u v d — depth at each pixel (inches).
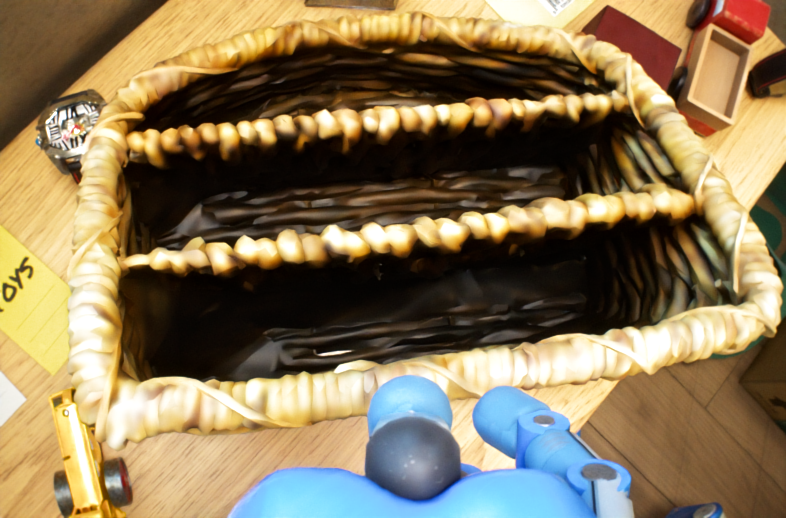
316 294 21.09
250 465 21.91
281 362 21.92
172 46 23.54
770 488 55.74
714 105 24.99
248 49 19.03
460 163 22.22
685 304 17.74
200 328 19.20
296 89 22.75
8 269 21.63
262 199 22.54
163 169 17.61
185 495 21.47
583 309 23.56
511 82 22.11
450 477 5.40
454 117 18.17
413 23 19.95
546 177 24.24
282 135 17.43
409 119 17.95
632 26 24.02
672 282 18.21
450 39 20.19
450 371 12.84
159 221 20.54
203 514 21.46
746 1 24.36
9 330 21.32
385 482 5.36
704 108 24.17
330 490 5.08
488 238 16.09
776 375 52.41
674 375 55.87
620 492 7.56
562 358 13.25
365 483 5.23
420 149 20.47
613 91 18.80
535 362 13.14
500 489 5.07
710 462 55.26
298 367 21.97
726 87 25.19
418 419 5.65
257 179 21.21
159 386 12.33
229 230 22.02
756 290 14.65
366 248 15.49
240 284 16.99
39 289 21.70
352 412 12.65
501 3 25.56
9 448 20.84
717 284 16.01
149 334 16.71
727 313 14.06
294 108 23.17
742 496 55.26
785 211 59.60
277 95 23.19
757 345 57.43
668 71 23.97
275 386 12.42
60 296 21.76
